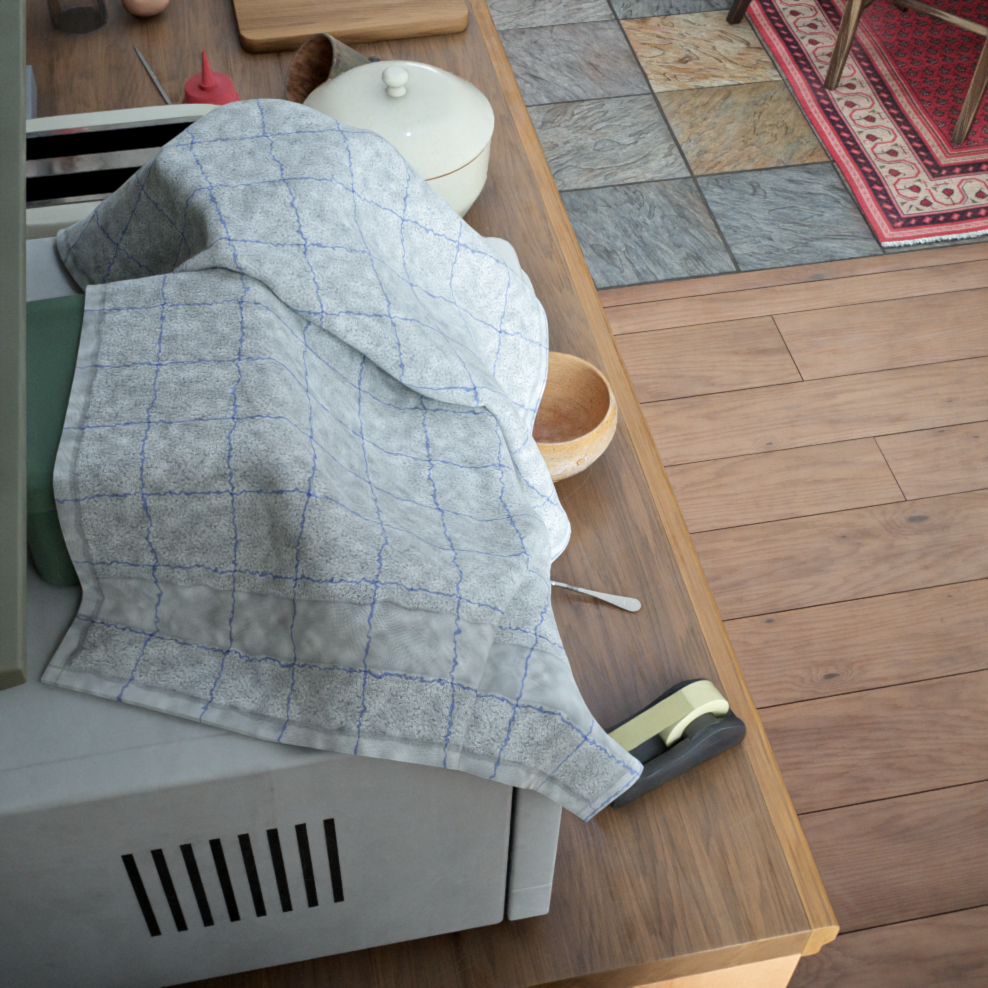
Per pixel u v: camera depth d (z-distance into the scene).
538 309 1.034
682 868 1.011
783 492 2.444
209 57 1.650
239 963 0.928
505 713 0.770
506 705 0.772
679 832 1.029
